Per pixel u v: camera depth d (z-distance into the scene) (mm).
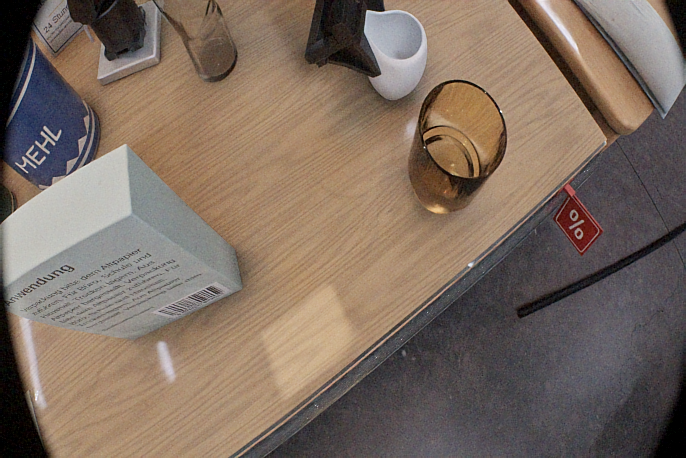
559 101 372
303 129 362
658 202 1139
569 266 1077
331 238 328
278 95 375
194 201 340
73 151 323
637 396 951
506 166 349
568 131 361
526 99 372
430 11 409
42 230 148
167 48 398
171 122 367
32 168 289
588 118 366
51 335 300
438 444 937
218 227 332
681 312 1019
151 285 222
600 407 949
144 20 387
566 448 921
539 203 337
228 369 295
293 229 331
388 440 942
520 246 1098
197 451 275
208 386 291
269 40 397
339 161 351
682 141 1219
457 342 1016
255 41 397
